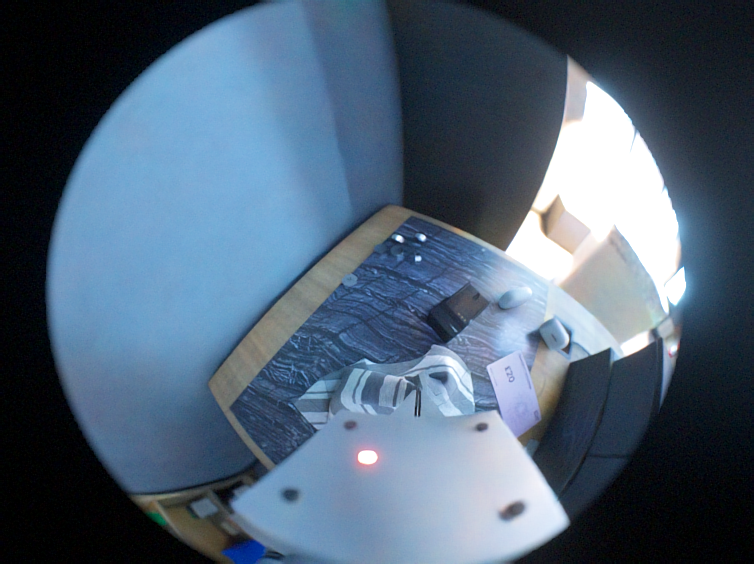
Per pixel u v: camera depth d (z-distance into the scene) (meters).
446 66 0.116
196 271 0.177
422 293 0.287
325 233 0.352
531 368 0.190
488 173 0.282
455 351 0.232
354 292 0.303
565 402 0.126
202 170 0.118
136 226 0.079
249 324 0.305
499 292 0.267
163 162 0.071
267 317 0.300
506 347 0.218
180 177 0.100
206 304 0.210
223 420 0.332
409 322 0.265
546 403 0.152
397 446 0.051
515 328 0.230
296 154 0.202
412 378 0.198
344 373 0.218
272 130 0.150
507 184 0.269
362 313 0.282
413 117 0.271
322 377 0.234
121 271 0.076
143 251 0.099
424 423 0.066
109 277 0.060
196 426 0.243
